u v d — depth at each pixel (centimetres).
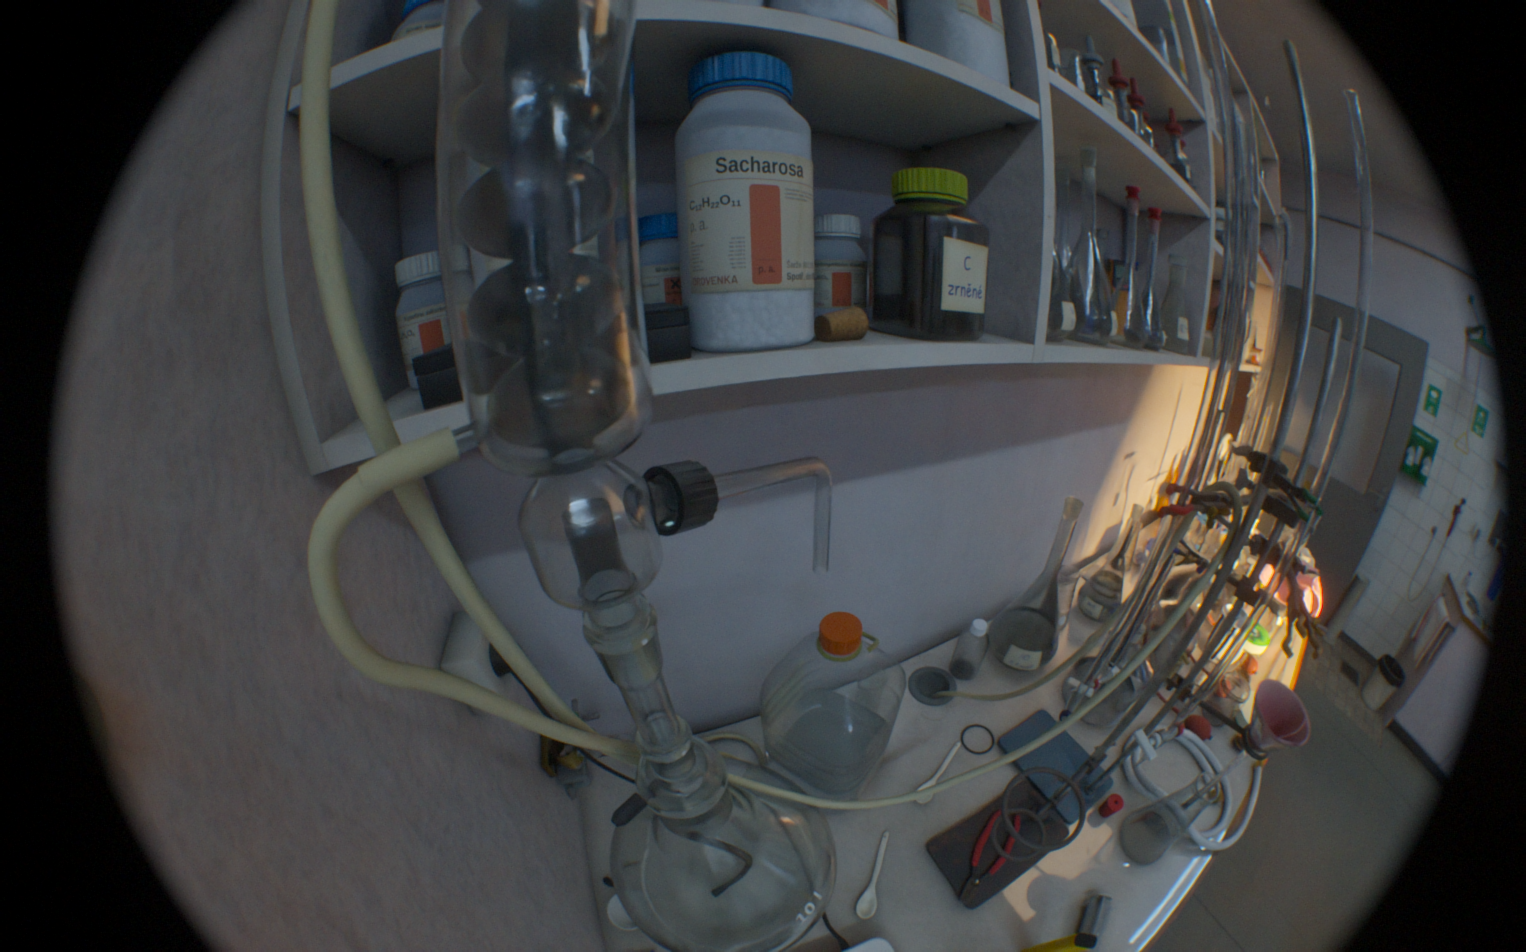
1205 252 44.6
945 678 76.1
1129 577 95.6
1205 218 41.7
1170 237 50.3
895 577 72.2
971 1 17.9
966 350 32.1
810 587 65.3
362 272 20.7
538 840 33.9
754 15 15.6
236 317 9.2
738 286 24.3
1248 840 57.7
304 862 6.4
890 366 30.1
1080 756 54.1
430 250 28.5
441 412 20.0
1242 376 160.7
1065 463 80.1
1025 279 33.6
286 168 8.9
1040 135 25.5
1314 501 13.6
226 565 8.8
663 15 14.1
